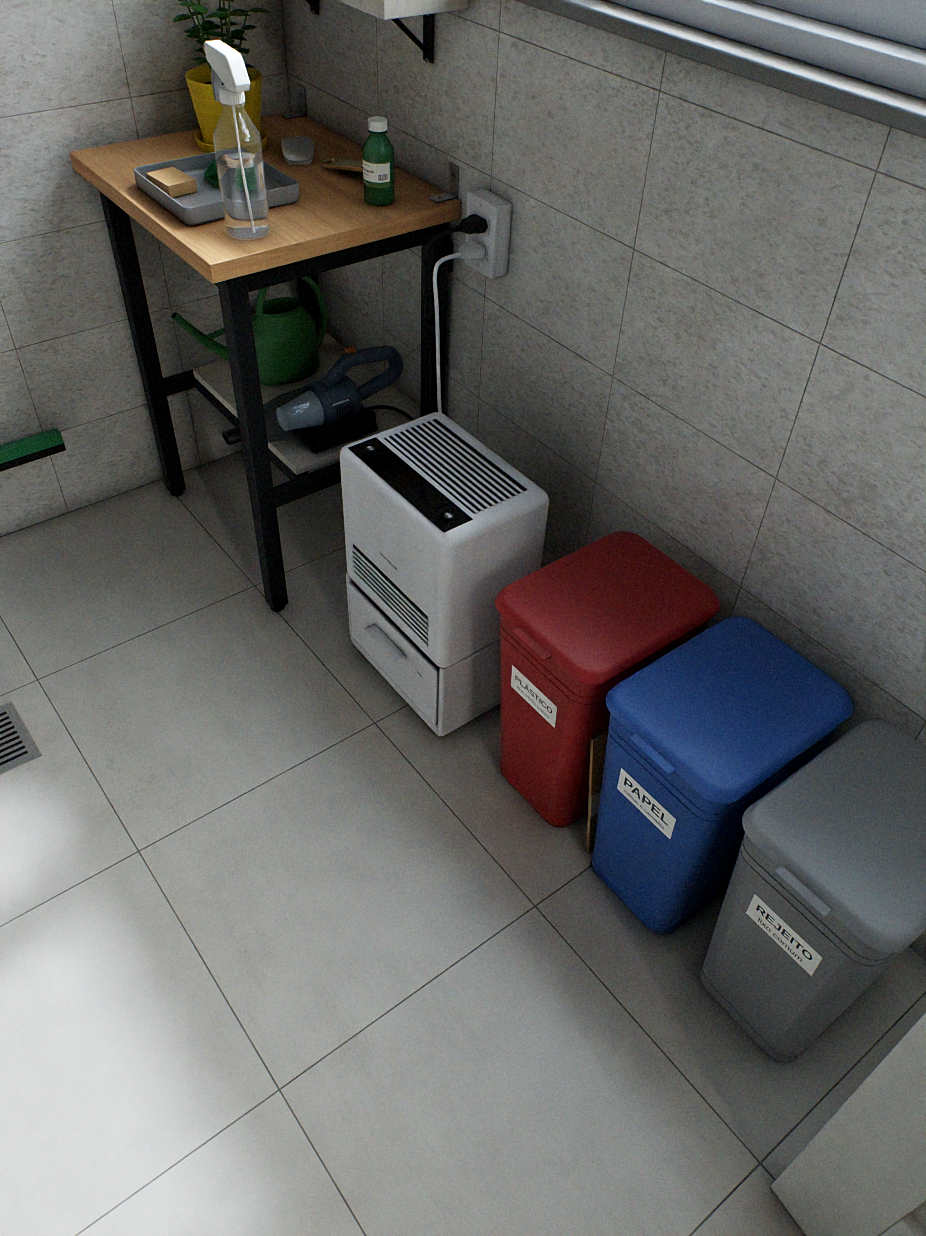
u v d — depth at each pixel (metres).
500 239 1.505
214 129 1.651
